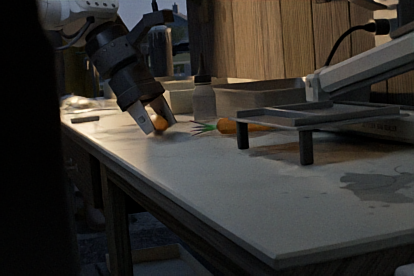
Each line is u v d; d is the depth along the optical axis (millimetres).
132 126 1442
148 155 1023
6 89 166
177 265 2479
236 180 785
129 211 1588
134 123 1500
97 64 1267
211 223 628
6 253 168
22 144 170
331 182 732
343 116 870
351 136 1061
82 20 1279
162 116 1325
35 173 173
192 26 2650
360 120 864
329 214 599
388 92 1426
